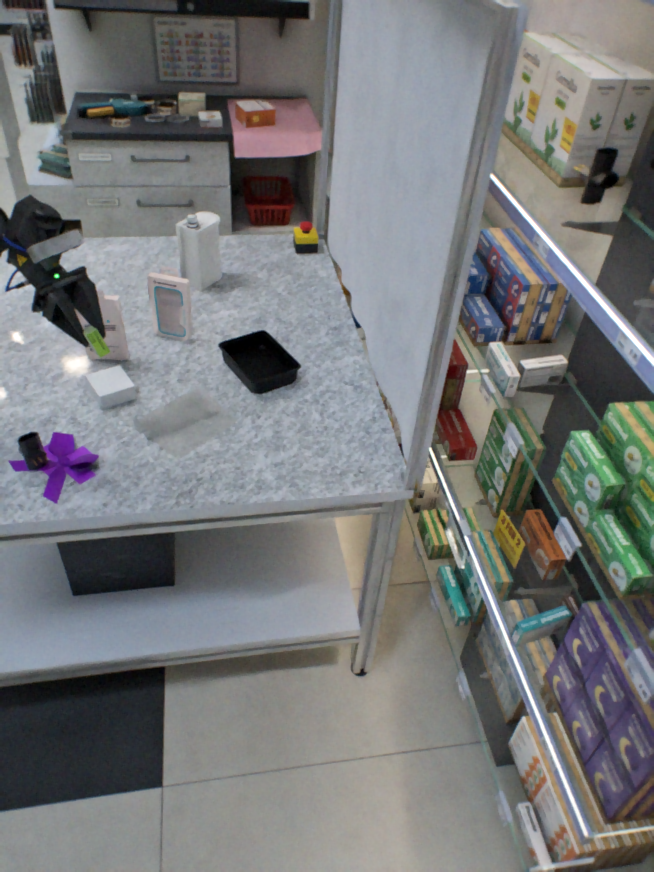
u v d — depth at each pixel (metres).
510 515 1.393
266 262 2.063
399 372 1.501
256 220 2.802
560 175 1.094
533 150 1.175
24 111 5.108
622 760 0.917
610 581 0.899
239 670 1.881
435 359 1.175
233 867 1.534
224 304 1.872
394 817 1.628
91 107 2.480
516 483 1.329
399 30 1.344
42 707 1.776
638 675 0.826
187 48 2.638
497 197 1.114
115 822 1.588
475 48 0.987
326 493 1.365
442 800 1.663
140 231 2.632
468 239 1.061
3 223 1.167
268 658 1.912
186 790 1.646
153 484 1.356
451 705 1.842
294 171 3.021
